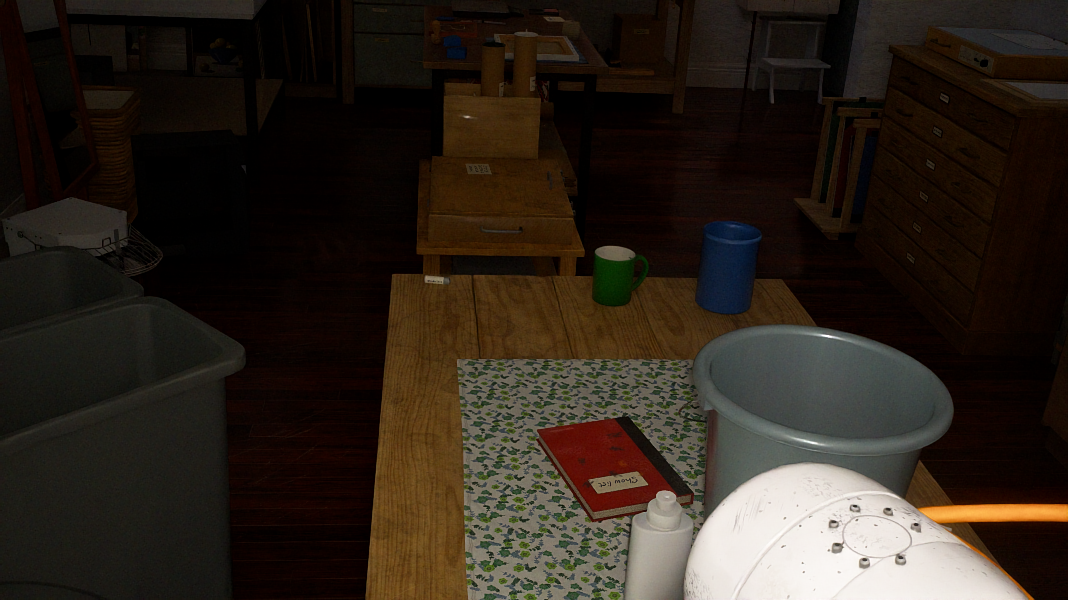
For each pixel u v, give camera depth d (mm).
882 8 4653
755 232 2014
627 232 4559
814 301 3981
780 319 2002
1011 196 3404
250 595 2330
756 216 4840
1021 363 3589
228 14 4542
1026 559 2593
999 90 3477
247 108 4724
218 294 3761
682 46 6363
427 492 1428
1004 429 3172
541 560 1306
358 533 2551
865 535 338
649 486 1433
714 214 4835
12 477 1300
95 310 1595
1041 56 3643
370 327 3582
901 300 4033
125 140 4126
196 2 4502
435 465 1488
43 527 1355
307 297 3777
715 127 6277
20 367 1524
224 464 1558
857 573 326
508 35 4358
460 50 3979
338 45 6532
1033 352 3641
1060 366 2964
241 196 3976
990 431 3157
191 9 4512
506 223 3227
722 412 1138
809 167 5611
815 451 1082
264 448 2869
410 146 5582
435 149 4110
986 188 3487
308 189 4860
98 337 1598
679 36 6342
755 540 355
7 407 1528
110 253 3145
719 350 1269
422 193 3644
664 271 4176
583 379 1741
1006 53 3653
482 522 1371
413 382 1704
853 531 341
